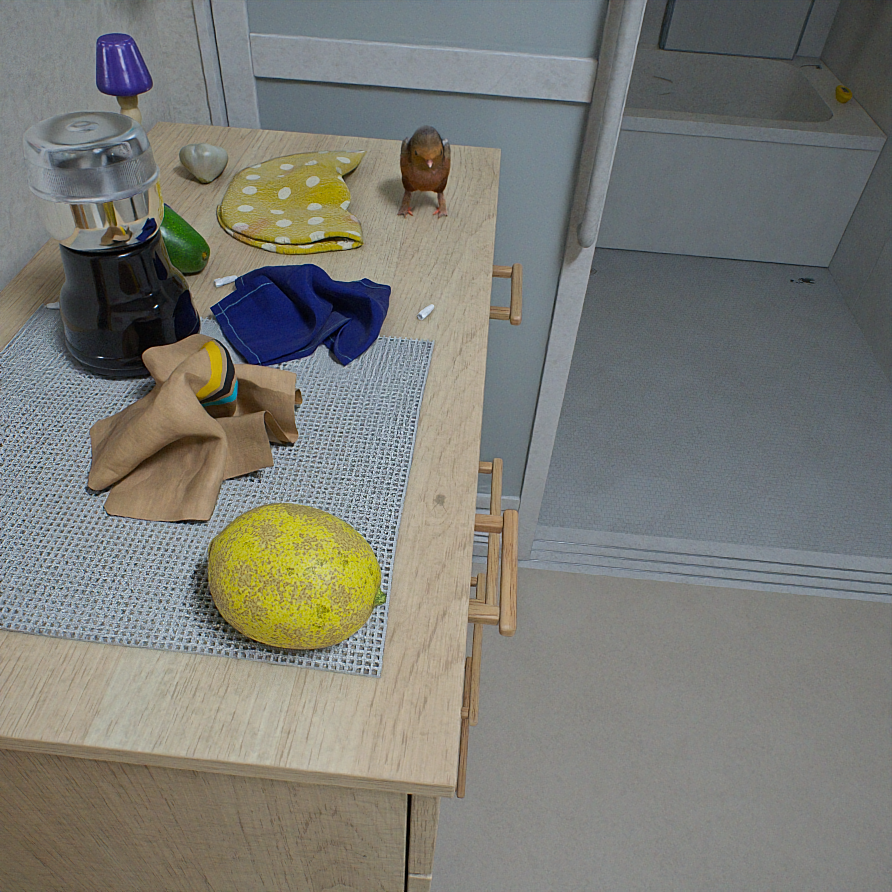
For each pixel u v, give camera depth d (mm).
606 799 1255
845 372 2131
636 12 812
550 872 1171
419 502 491
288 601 363
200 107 971
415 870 483
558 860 1184
